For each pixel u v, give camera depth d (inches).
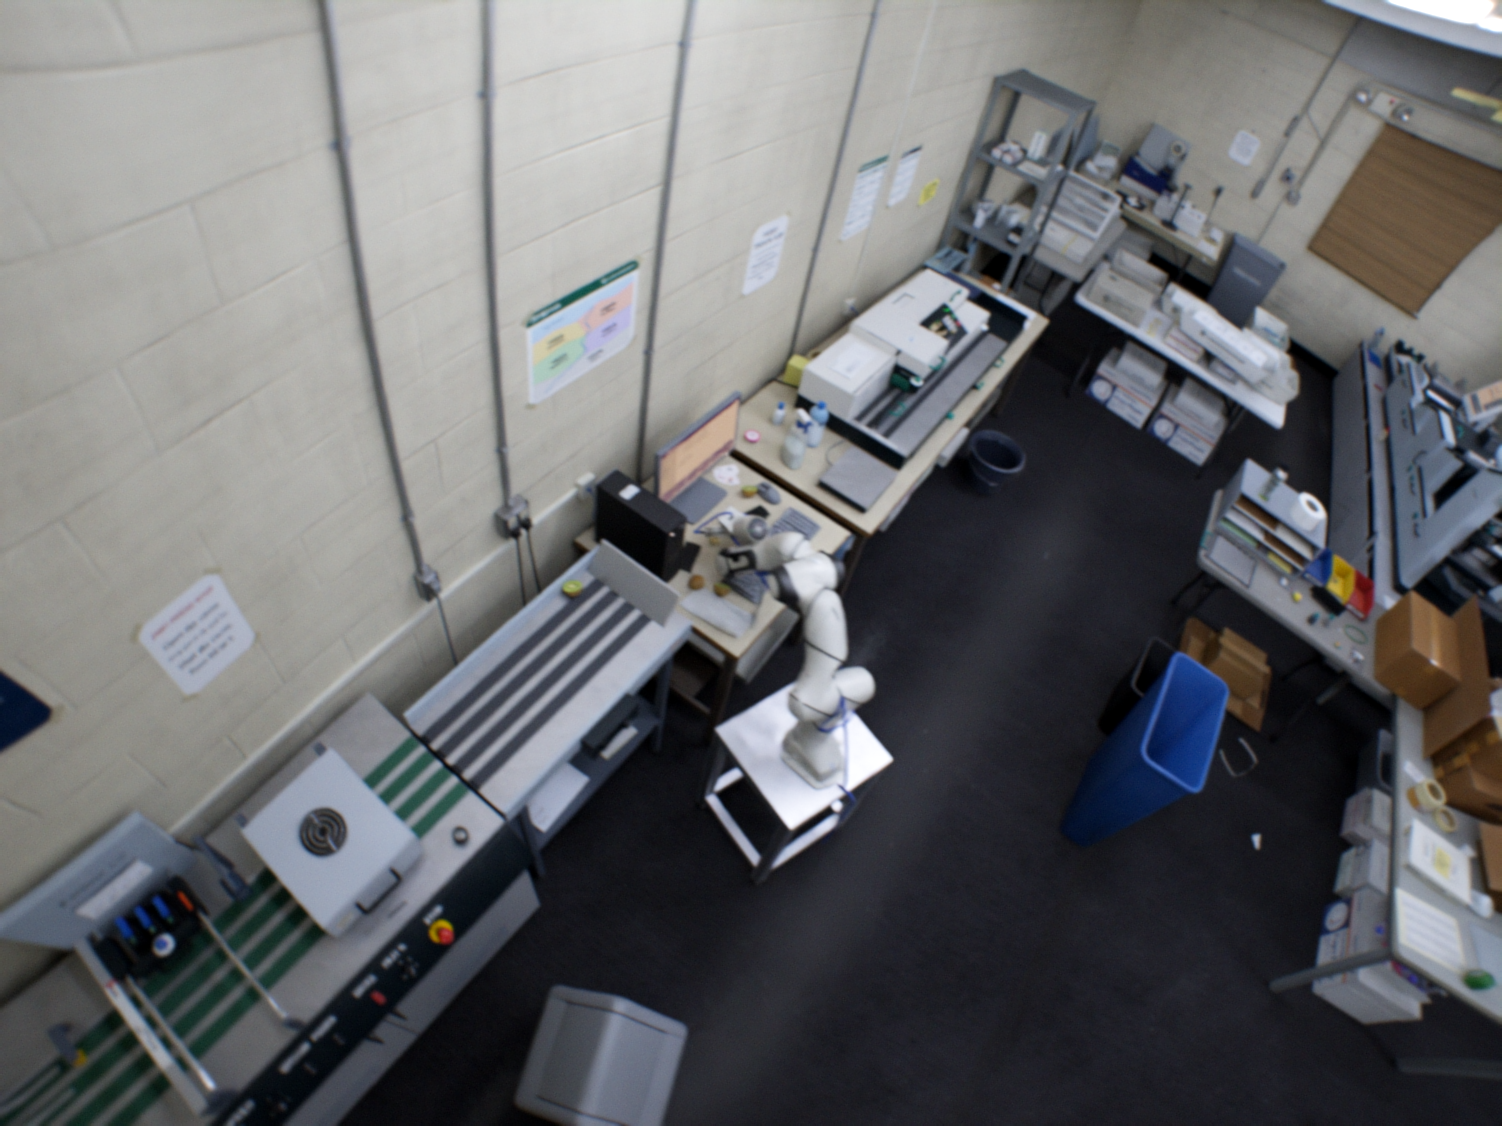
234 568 56.54
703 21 66.63
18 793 46.15
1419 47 178.58
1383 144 194.93
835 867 111.73
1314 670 154.13
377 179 48.94
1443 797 97.06
